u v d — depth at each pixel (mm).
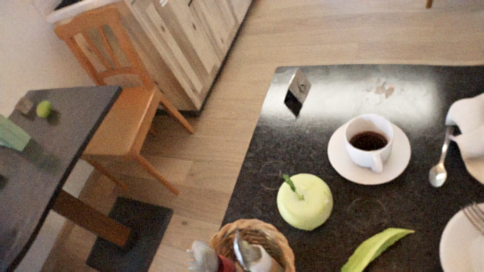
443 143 504
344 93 650
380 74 646
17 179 912
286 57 1937
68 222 1680
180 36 1568
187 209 1513
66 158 870
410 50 1612
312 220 460
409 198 475
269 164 610
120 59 1589
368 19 1884
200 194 1539
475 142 430
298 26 2088
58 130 982
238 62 2084
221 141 1705
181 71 1603
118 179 1662
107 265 1457
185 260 1353
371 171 519
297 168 582
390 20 1811
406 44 1648
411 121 554
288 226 521
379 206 486
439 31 1618
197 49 1714
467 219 407
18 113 1210
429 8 1755
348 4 2049
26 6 1370
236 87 1936
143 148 1901
